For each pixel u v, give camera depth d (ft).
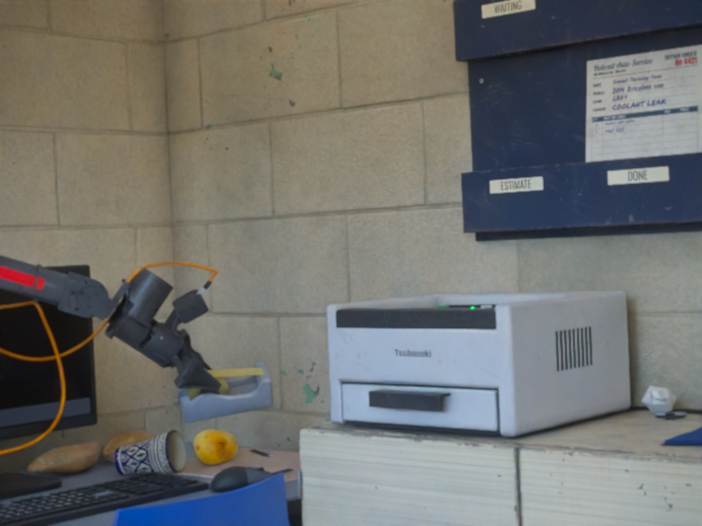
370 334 6.876
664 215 7.026
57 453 8.234
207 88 9.527
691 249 7.093
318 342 8.910
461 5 7.841
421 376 6.666
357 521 6.879
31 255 8.913
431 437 6.632
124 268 9.502
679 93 7.050
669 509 5.696
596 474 5.927
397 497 6.695
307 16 8.870
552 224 7.487
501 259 7.905
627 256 7.349
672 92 7.077
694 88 6.994
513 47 7.612
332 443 6.973
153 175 9.726
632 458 5.804
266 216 9.190
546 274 7.702
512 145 7.801
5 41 8.802
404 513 6.669
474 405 6.450
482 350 6.412
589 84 7.422
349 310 6.976
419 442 6.587
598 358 6.898
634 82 7.234
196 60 9.591
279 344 9.166
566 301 6.685
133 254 9.567
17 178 8.845
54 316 8.208
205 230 9.602
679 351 7.164
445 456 6.484
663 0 6.980
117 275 9.454
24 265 6.677
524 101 7.733
